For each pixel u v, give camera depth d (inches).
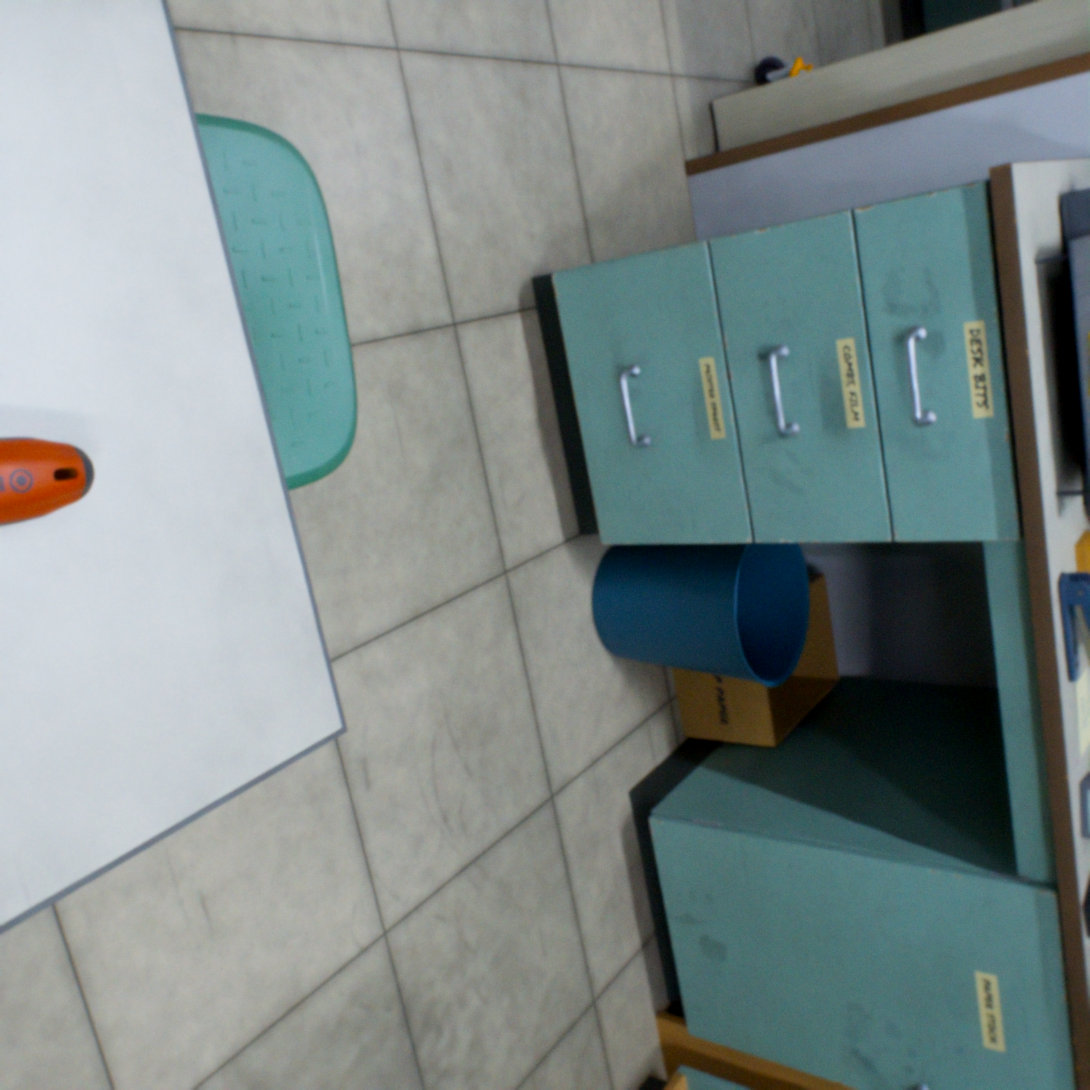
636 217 79.01
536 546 68.69
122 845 14.30
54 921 43.16
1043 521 50.88
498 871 65.06
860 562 85.69
